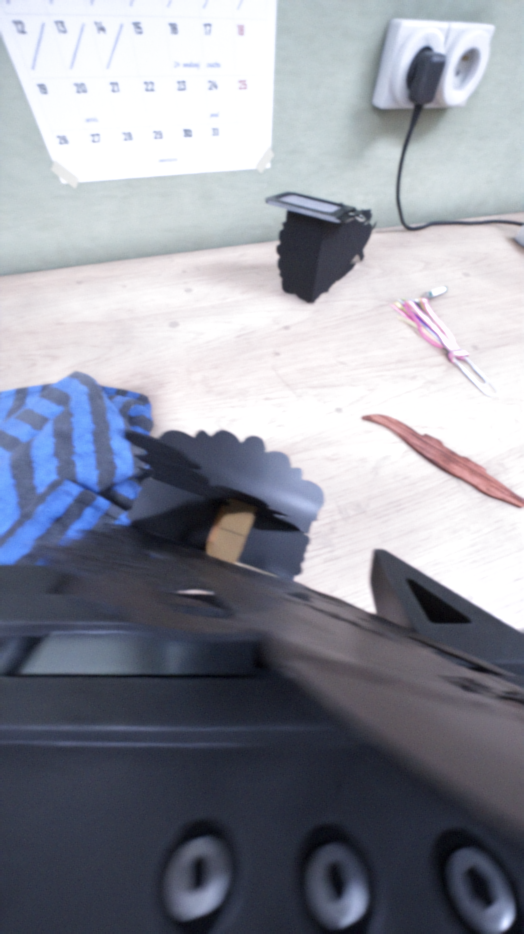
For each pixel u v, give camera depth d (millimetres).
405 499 292
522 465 317
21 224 429
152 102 376
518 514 288
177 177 443
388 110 457
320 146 467
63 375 361
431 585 98
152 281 471
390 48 392
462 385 376
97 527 239
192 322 421
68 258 479
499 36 427
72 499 234
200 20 338
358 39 388
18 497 227
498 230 614
